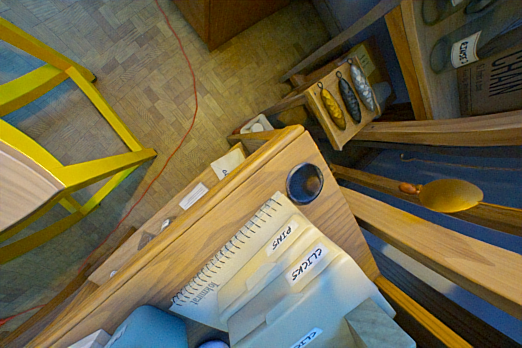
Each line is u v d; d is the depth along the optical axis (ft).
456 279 0.472
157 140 2.398
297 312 0.394
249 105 2.621
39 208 0.684
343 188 1.098
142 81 2.133
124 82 2.067
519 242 1.255
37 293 2.418
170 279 0.593
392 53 2.077
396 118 1.943
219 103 2.499
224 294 0.561
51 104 1.881
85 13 1.760
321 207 0.687
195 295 0.586
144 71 2.104
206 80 2.364
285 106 1.761
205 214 0.570
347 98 1.309
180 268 0.592
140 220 2.612
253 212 0.611
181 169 2.598
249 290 0.495
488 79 1.002
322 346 0.491
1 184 0.611
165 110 2.323
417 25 0.882
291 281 0.443
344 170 2.406
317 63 2.297
